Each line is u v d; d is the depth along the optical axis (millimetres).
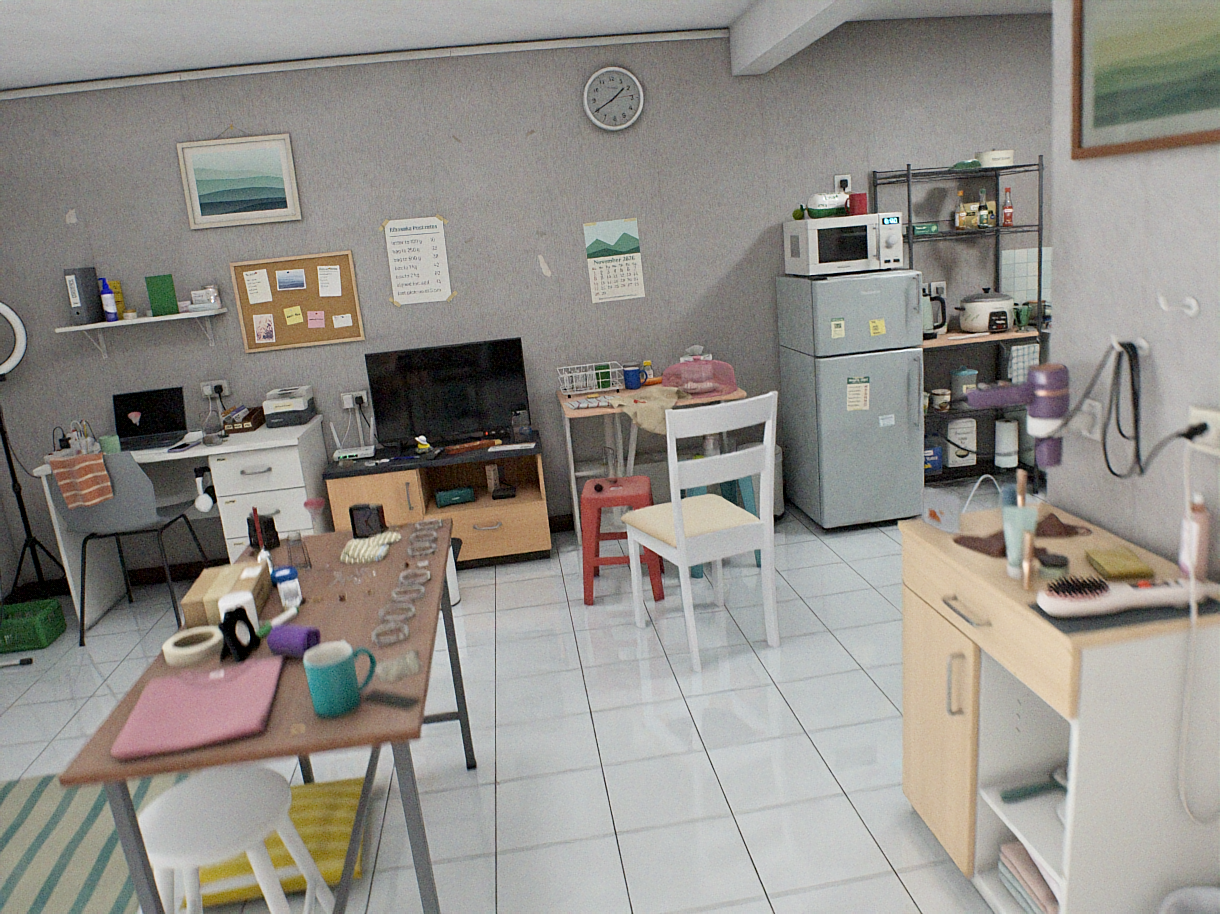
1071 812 1429
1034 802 1690
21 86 3664
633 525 3122
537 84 3978
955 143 4301
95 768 1284
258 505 3692
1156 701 1397
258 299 4011
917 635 1926
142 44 3271
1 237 3809
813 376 3931
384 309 4116
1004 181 4380
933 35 4165
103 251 3885
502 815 2261
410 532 2286
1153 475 1640
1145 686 1387
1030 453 4425
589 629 3315
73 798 2472
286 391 3970
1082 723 1386
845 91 4171
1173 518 1599
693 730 2573
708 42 4036
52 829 2331
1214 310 1441
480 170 4032
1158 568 1570
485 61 3925
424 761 2538
